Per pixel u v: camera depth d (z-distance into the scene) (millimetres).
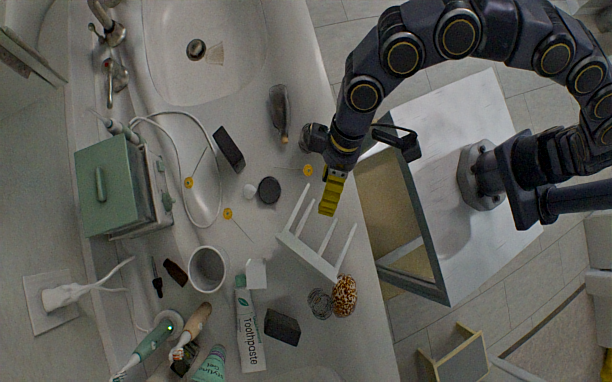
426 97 783
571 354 1619
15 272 294
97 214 396
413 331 1505
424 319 1520
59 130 463
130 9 630
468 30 233
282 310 597
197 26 819
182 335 400
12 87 258
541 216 582
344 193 639
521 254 1641
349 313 581
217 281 573
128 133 466
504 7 225
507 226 773
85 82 557
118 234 484
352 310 580
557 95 1839
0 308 253
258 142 630
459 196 763
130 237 527
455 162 772
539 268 1650
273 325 510
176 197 597
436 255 737
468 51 249
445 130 779
